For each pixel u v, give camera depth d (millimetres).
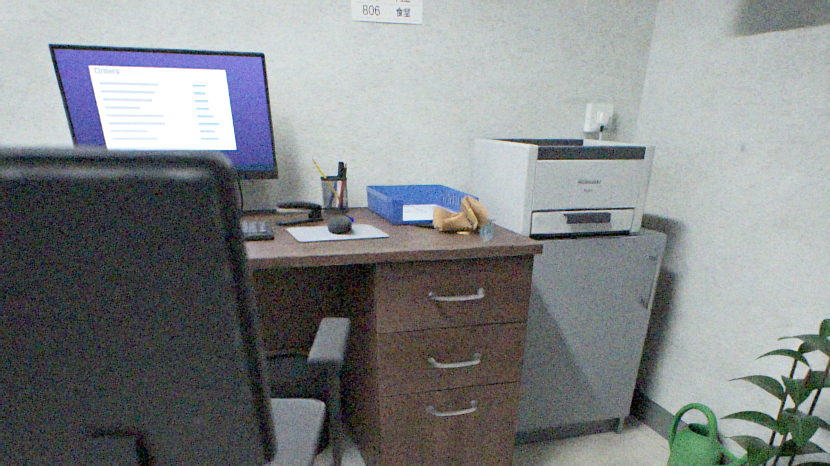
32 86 1542
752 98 1602
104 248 672
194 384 778
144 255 678
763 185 1607
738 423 1809
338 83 1737
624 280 1825
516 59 1843
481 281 1455
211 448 840
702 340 1904
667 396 2104
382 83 1769
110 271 688
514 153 1616
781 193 1558
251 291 745
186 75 1485
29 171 627
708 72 1730
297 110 1741
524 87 1890
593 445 2092
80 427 812
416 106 1827
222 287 703
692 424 1893
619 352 1957
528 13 1789
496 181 1747
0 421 802
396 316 1437
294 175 1824
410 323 1456
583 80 1931
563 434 2122
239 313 749
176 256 680
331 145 1812
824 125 1422
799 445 1206
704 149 1785
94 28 1521
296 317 1885
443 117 1865
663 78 1905
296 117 1749
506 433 1714
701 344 1911
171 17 1554
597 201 1673
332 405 1077
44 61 1525
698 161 1814
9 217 650
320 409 1287
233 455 848
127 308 715
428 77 1797
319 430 1220
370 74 1749
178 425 815
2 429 810
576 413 2034
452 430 1653
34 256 675
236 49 1627
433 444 1658
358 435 1944
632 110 2027
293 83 1705
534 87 1899
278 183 1822
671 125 1901
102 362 756
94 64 1416
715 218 1782
